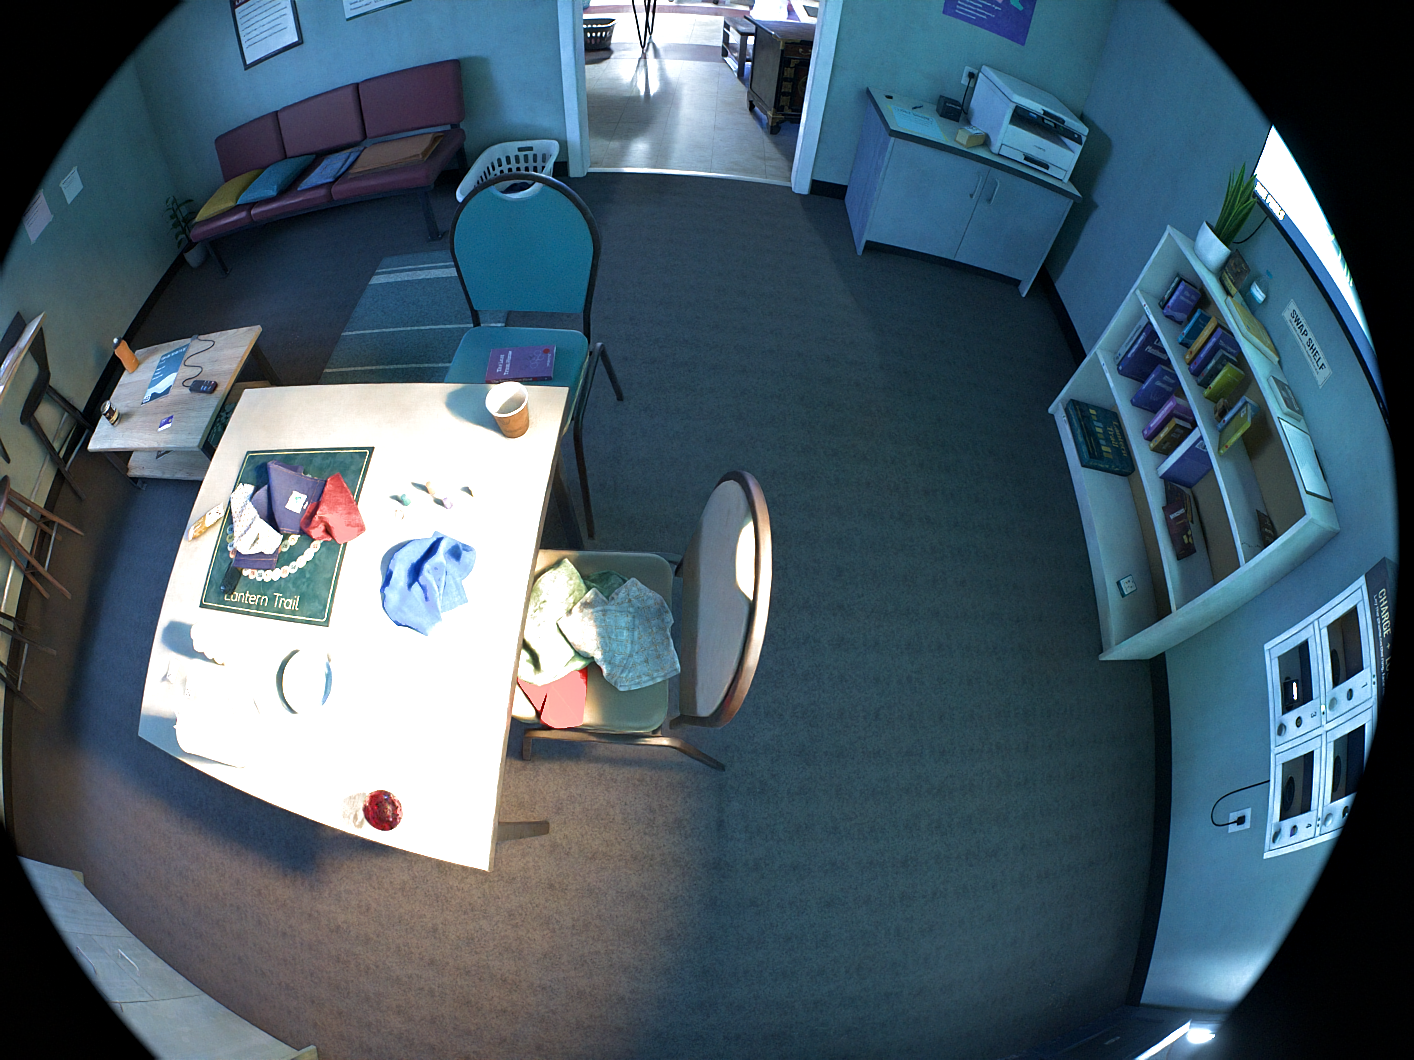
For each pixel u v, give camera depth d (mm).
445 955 1284
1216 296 1007
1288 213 605
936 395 2154
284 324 2291
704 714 940
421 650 933
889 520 1908
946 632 1745
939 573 1831
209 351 1669
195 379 1609
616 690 1162
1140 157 1438
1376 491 489
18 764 1154
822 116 2277
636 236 2503
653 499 1913
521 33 1921
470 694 906
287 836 1383
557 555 1281
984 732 1605
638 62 3689
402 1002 1191
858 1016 1228
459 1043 1149
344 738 858
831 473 1977
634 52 3834
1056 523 1930
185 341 1709
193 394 1577
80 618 1593
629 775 1551
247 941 1182
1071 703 1636
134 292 2249
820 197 2733
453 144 2246
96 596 1650
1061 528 1922
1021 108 1588
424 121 2216
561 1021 1220
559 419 1137
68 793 1218
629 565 1276
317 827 1411
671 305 2297
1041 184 1852
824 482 1960
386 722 877
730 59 3726
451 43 1921
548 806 1504
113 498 1868
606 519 1879
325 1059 1021
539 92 2260
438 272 2391
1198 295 1240
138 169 1767
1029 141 1729
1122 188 1656
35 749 1243
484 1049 1150
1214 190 1029
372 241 2544
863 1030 1204
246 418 1142
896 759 1577
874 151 2141
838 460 2000
